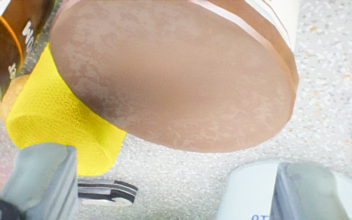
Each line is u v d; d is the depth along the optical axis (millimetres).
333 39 297
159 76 226
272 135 235
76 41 223
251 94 219
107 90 246
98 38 218
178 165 464
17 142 328
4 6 222
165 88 232
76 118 291
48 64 313
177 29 200
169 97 237
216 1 186
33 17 240
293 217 115
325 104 344
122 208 576
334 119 353
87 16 209
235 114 233
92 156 342
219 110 234
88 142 351
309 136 376
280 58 197
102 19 207
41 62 322
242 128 240
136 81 234
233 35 194
